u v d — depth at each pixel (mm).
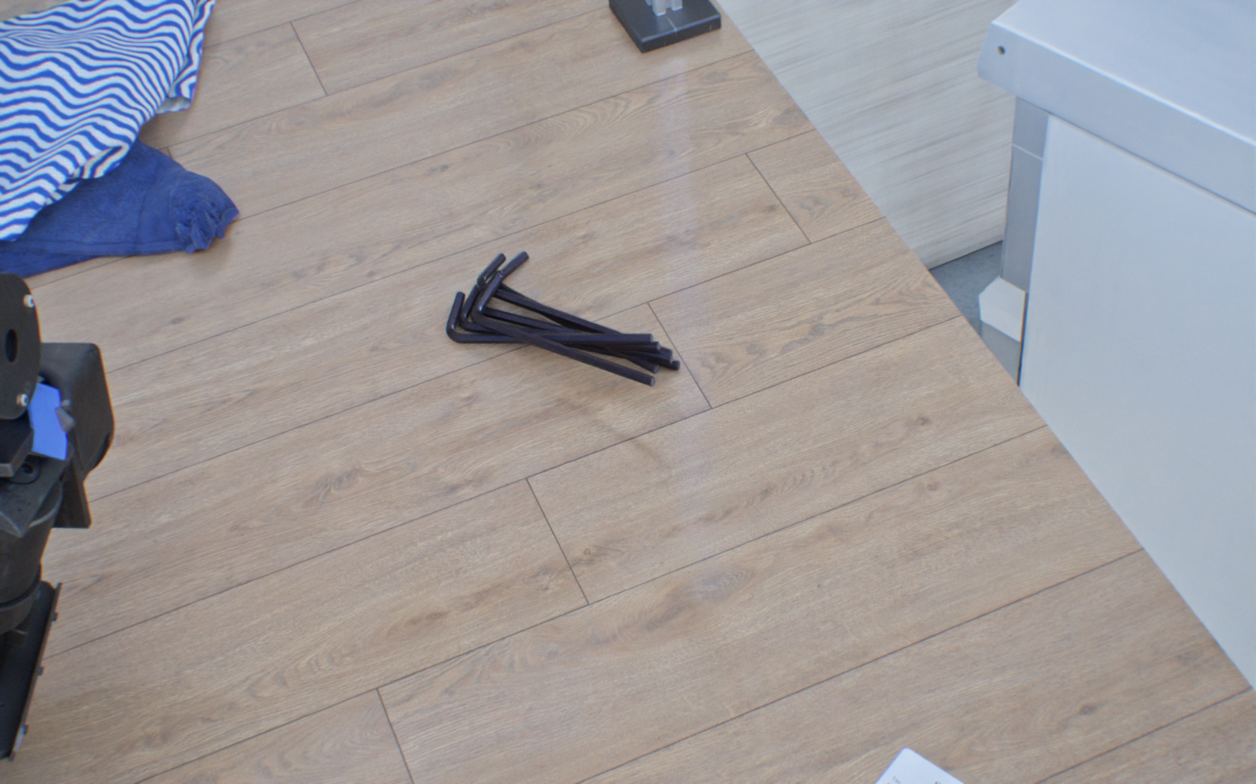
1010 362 1481
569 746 911
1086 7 1292
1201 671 913
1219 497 1384
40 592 938
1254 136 1188
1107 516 982
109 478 1052
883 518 992
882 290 1108
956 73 2241
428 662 951
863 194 1167
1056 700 908
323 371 1097
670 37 1279
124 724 939
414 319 1121
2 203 1175
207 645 968
